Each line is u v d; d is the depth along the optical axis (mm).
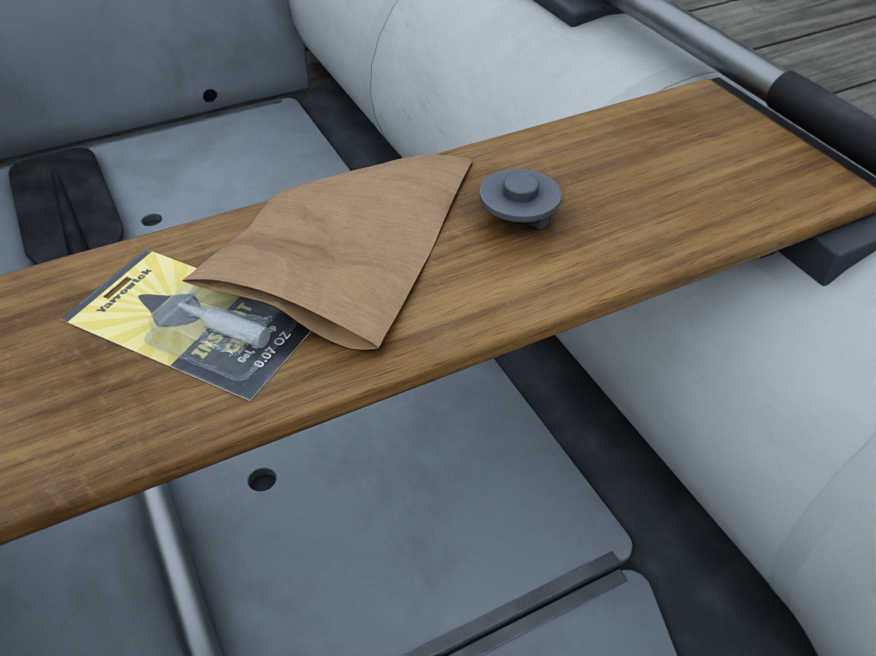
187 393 453
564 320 502
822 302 587
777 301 605
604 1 851
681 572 758
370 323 477
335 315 472
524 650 693
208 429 435
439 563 750
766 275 616
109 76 1234
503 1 911
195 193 1163
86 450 425
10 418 440
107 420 439
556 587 732
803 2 1696
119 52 1219
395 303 495
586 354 785
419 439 852
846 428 552
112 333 484
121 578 739
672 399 674
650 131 650
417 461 832
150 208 1137
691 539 783
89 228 1074
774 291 609
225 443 431
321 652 691
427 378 474
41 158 1194
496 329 490
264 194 1162
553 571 745
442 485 811
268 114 1319
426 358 472
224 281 490
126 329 487
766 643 710
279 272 492
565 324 504
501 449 843
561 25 854
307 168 1209
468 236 553
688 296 656
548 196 553
